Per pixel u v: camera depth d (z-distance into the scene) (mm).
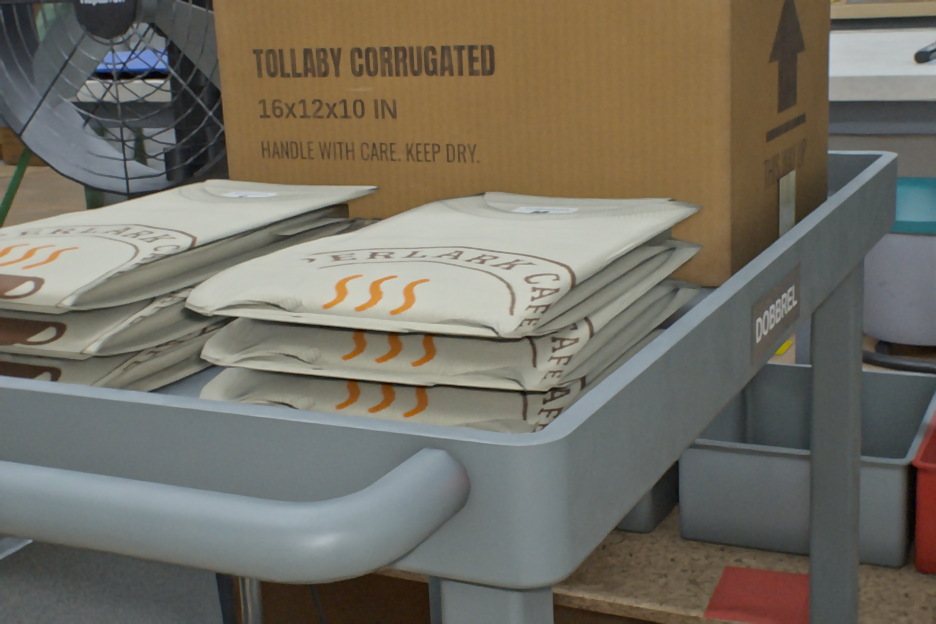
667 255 802
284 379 714
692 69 915
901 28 3224
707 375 731
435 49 995
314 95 1049
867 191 1107
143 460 634
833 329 1245
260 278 718
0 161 8387
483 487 557
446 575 577
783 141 1044
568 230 781
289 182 1077
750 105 954
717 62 907
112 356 770
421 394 680
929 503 1879
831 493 1283
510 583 563
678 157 934
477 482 558
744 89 937
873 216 1138
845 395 1255
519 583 562
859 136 1777
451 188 1015
